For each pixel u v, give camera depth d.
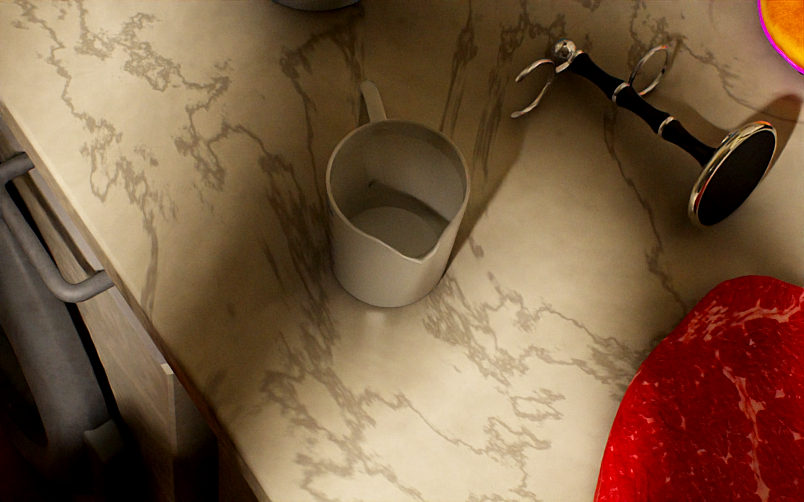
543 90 1.198
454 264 1.151
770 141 1.151
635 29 1.233
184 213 1.153
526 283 1.149
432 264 1.089
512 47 1.220
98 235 1.143
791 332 1.128
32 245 1.294
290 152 1.176
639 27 1.234
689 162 1.193
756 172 1.164
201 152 1.172
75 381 1.484
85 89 1.185
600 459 1.103
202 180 1.163
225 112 1.185
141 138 1.173
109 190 1.156
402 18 1.224
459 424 1.107
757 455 1.092
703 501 1.077
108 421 1.524
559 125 1.198
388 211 1.157
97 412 1.511
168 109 1.183
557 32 1.228
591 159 1.189
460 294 1.143
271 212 1.157
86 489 1.614
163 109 1.183
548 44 1.223
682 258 1.164
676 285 1.155
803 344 1.125
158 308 1.125
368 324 1.130
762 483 1.086
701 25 1.238
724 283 1.140
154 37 1.205
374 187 1.141
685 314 1.147
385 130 1.096
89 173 1.160
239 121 1.183
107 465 1.513
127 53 1.198
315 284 1.139
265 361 1.115
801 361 1.119
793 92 1.221
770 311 1.133
